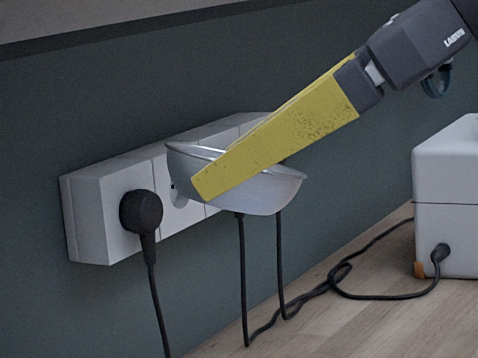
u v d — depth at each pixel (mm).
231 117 1184
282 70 1312
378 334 1133
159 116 1080
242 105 1227
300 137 487
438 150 1261
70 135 955
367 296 1246
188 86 1126
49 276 934
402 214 1622
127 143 1032
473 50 2001
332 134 1445
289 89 1330
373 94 466
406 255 1409
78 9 959
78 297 971
